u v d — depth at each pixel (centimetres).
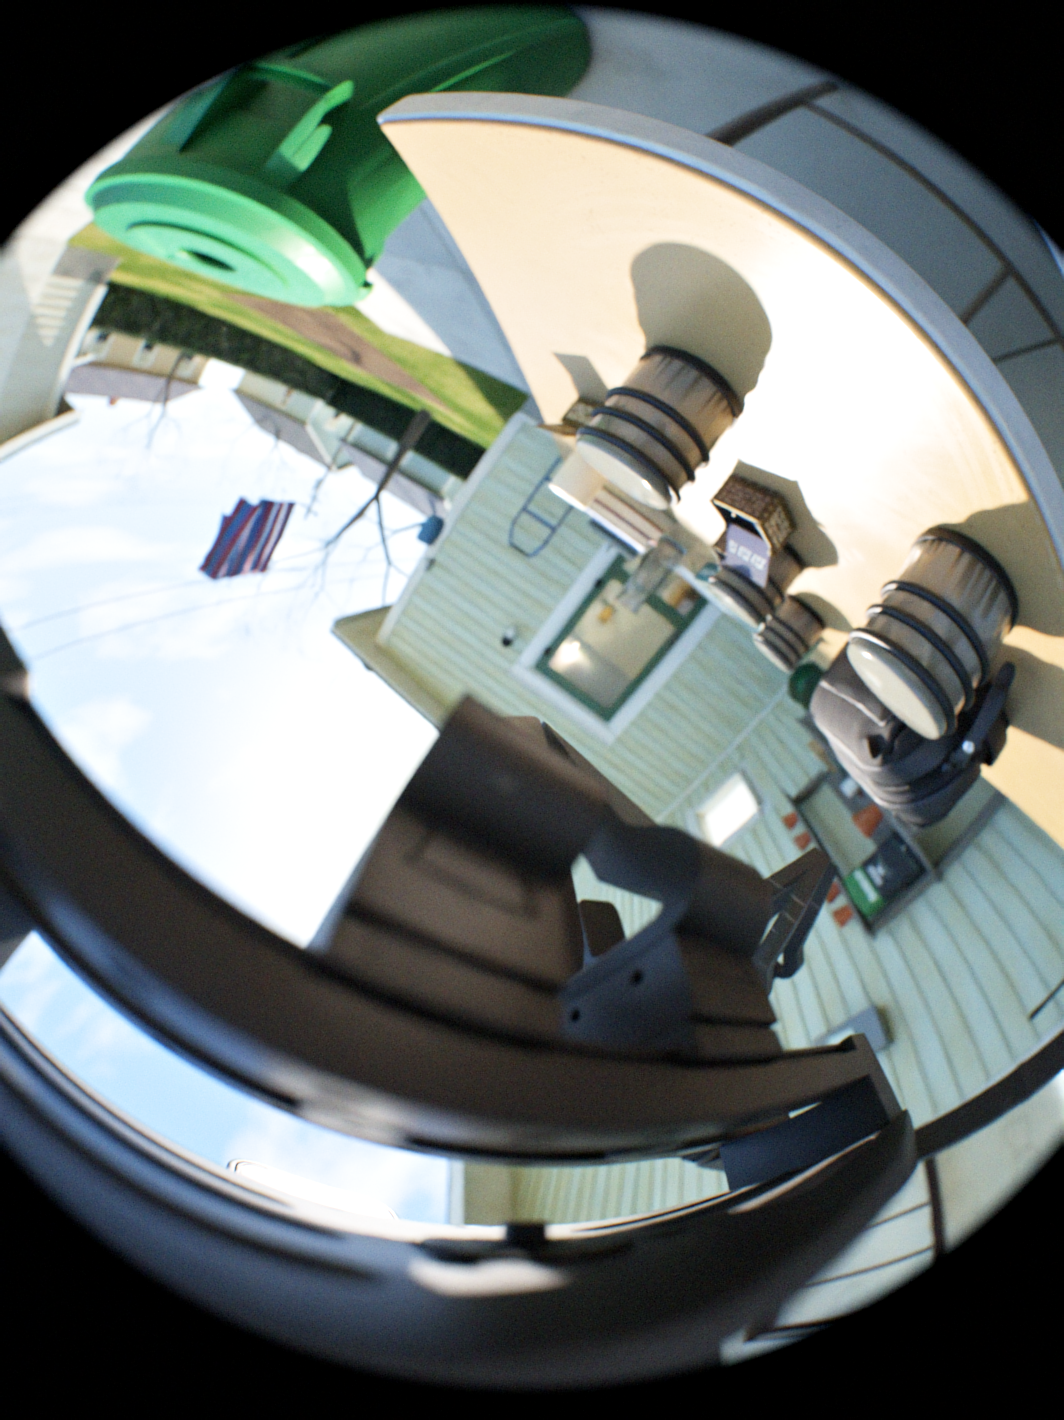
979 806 100.1
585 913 23.5
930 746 19.2
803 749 255.8
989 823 90.5
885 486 14.6
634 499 66.3
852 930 133.0
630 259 11.5
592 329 21.3
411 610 361.9
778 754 281.9
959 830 105.5
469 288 130.9
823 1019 111.0
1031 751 14.3
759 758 303.2
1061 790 10.9
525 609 344.3
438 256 105.0
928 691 12.8
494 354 221.1
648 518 67.5
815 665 260.8
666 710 351.5
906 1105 43.6
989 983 49.8
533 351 31.3
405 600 358.2
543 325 24.4
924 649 12.9
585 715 365.6
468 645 364.2
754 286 8.9
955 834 106.8
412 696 367.8
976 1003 49.6
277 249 19.8
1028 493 5.3
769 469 24.8
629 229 9.2
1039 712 11.6
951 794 18.2
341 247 24.2
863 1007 97.8
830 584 34.7
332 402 1041.7
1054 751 10.9
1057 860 46.0
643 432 20.0
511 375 252.6
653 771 373.4
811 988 130.2
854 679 30.7
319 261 25.5
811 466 19.6
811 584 39.9
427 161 6.7
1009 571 9.2
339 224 20.9
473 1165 150.1
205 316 411.7
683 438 20.0
